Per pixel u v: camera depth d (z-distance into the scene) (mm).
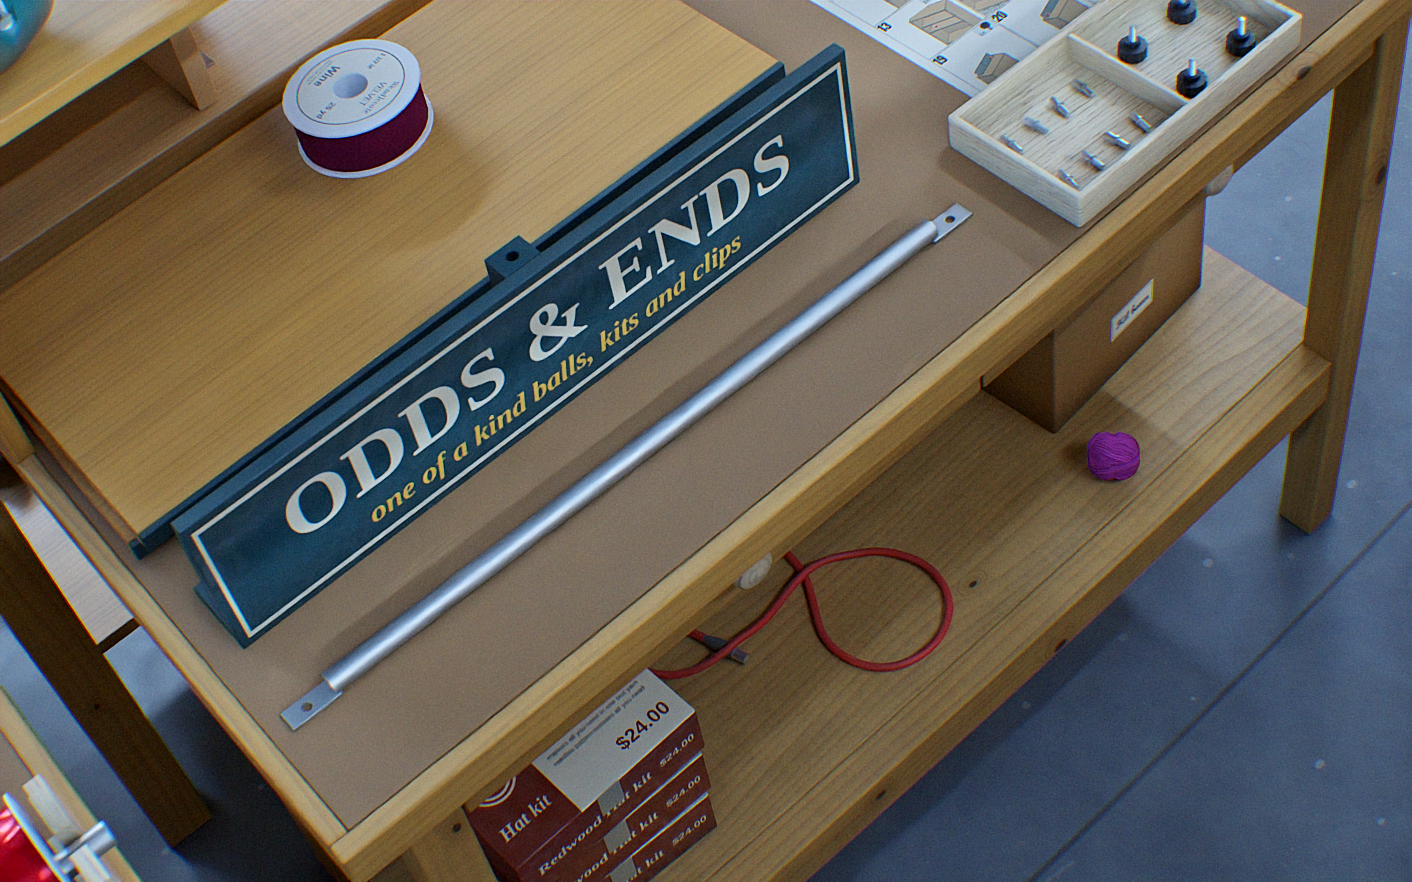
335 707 1247
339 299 1441
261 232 1502
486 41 1604
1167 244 1963
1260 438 1956
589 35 1588
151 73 1703
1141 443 1959
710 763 1809
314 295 1448
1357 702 2056
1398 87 1732
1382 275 2428
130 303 1475
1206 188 1535
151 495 1348
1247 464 1969
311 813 1199
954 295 1384
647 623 1256
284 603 1290
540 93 1551
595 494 1312
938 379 1340
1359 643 2101
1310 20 1506
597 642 1247
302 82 1537
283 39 1701
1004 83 1476
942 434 2009
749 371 1354
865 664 1841
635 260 1345
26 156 1659
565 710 1246
